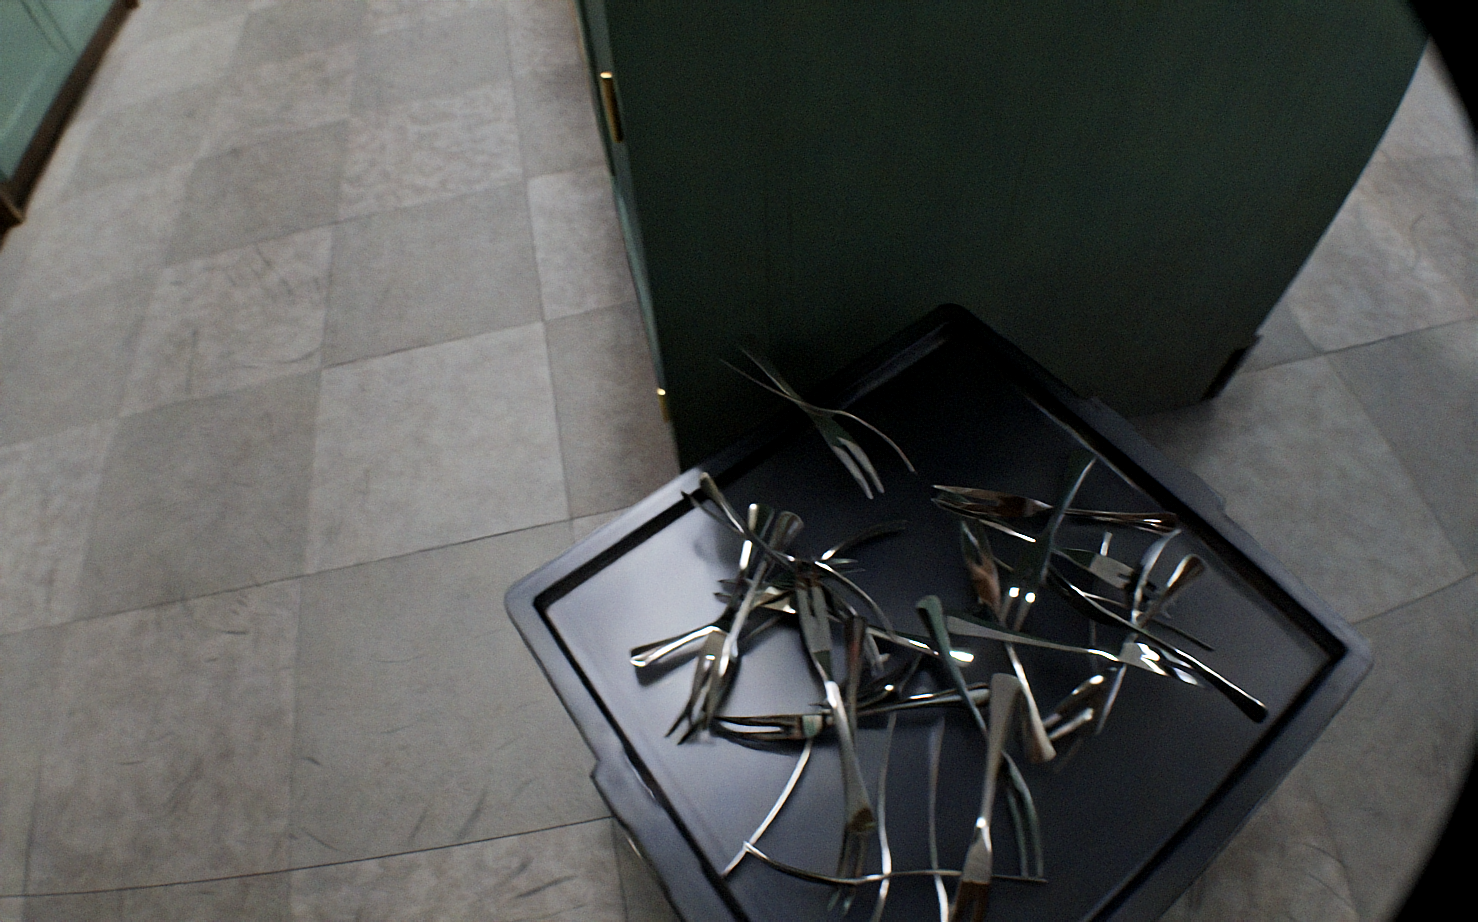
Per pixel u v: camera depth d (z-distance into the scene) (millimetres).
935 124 463
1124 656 406
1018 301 619
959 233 545
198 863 678
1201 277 632
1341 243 920
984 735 404
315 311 1073
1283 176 543
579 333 986
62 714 777
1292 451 769
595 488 854
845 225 521
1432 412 767
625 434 890
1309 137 512
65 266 1230
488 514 853
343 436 940
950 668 416
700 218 495
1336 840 563
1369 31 434
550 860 652
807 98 435
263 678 776
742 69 414
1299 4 416
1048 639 424
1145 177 525
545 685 739
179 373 1042
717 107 431
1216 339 717
